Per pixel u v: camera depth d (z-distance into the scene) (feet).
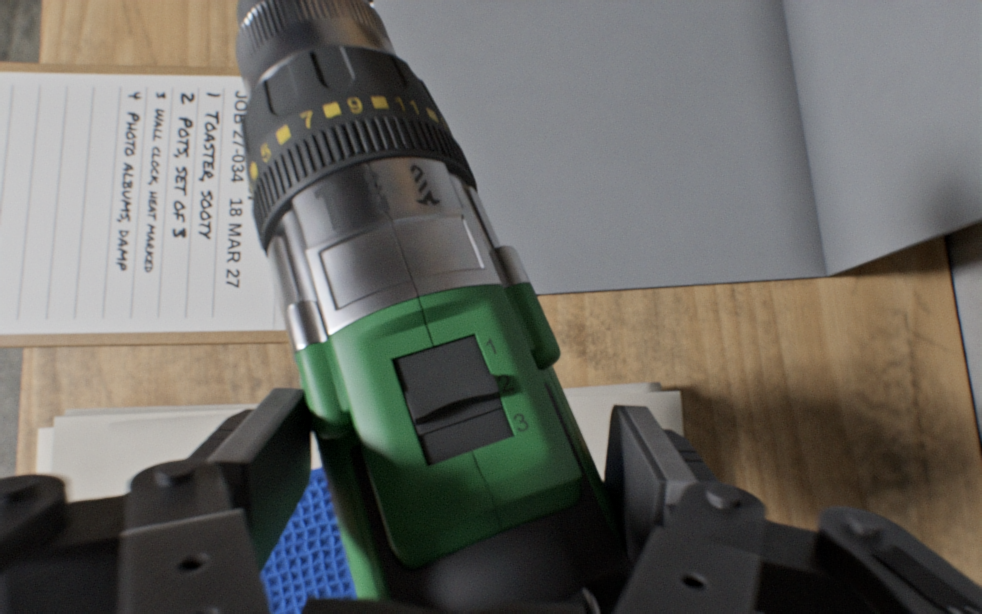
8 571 0.263
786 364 1.734
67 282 1.592
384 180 0.460
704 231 1.755
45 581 0.269
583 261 1.712
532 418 0.393
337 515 0.423
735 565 0.231
